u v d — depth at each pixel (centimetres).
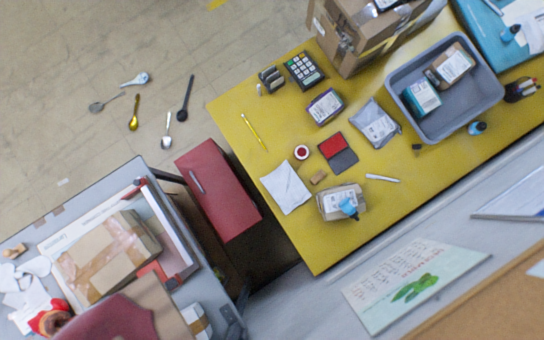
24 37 240.8
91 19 241.9
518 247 78.9
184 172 178.3
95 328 87.6
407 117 152.5
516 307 59.1
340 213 146.7
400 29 131.2
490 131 159.5
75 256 127.4
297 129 159.8
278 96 161.1
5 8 242.7
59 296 141.7
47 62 239.2
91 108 234.2
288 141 159.3
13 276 139.9
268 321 143.8
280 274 216.6
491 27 158.2
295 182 154.6
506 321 57.4
